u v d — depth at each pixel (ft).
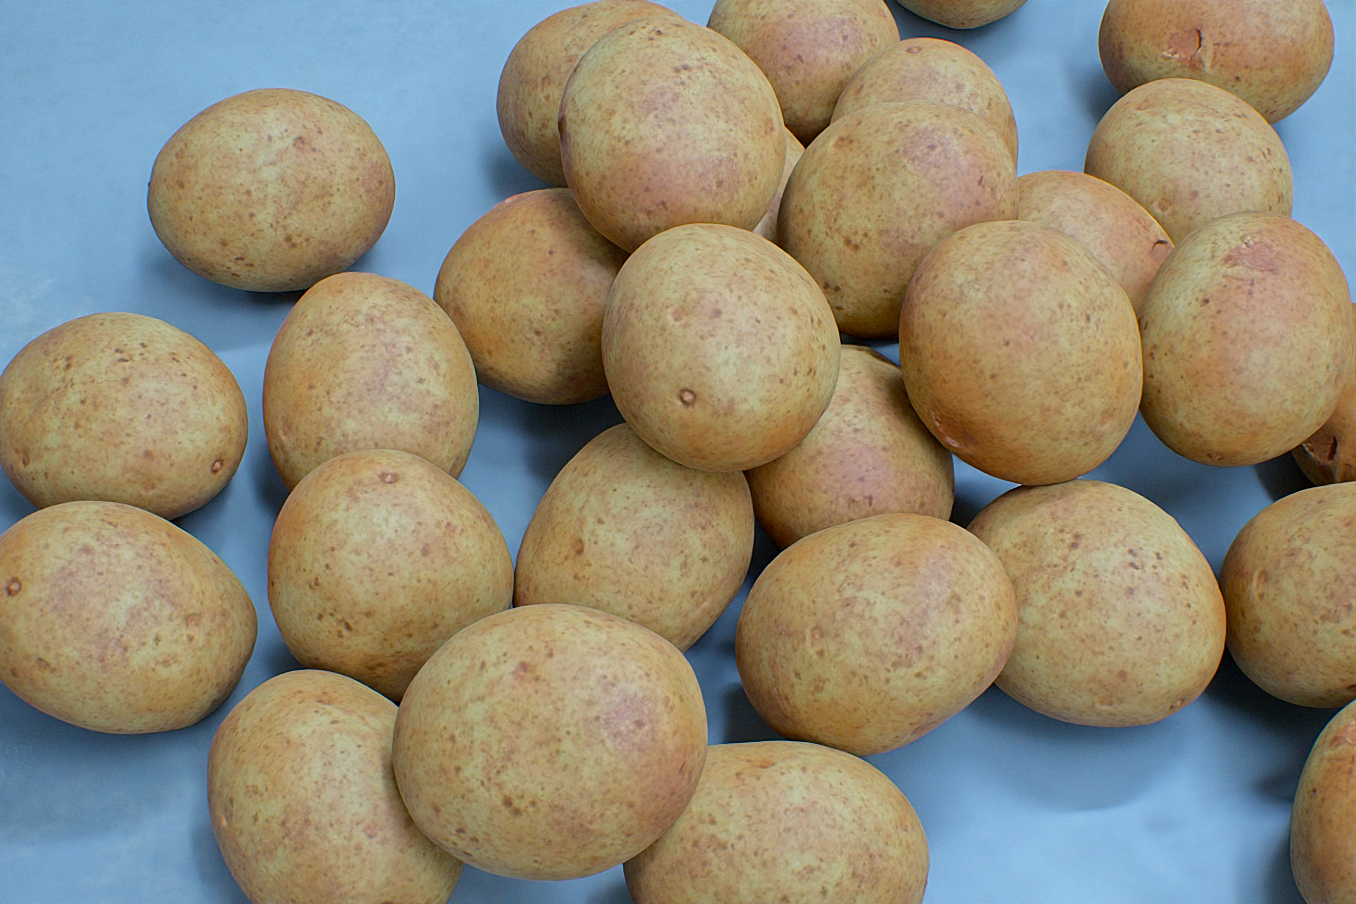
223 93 2.627
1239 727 2.055
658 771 1.663
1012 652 1.949
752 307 1.845
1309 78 2.419
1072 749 2.043
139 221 2.494
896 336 2.143
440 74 2.643
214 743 1.880
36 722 2.078
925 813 2.003
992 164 2.040
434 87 2.628
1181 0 2.412
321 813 1.771
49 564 1.881
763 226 2.206
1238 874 1.960
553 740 1.652
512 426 2.297
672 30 2.069
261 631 2.139
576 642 1.679
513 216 2.173
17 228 2.490
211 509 2.234
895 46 2.295
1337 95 2.596
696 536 1.954
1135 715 1.938
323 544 1.891
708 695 2.086
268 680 1.909
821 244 2.082
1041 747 2.045
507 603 1.997
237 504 2.238
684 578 1.949
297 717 1.820
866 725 1.838
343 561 1.884
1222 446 1.988
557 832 1.666
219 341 2.378
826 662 1.829
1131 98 2.343
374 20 2.707
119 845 1.995
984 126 2.084
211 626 1.945
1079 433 1.937
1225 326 1.954
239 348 2.371
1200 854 1.973
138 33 2.698
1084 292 1.913
